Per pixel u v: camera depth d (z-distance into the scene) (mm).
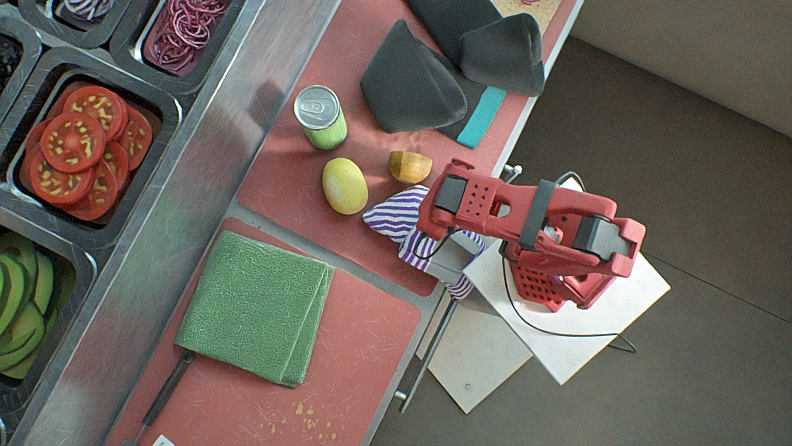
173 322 797
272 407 784
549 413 1650
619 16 1570
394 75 794
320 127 712
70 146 605
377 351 792
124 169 625
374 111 802
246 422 782
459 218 567
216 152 700
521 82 795
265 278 783
